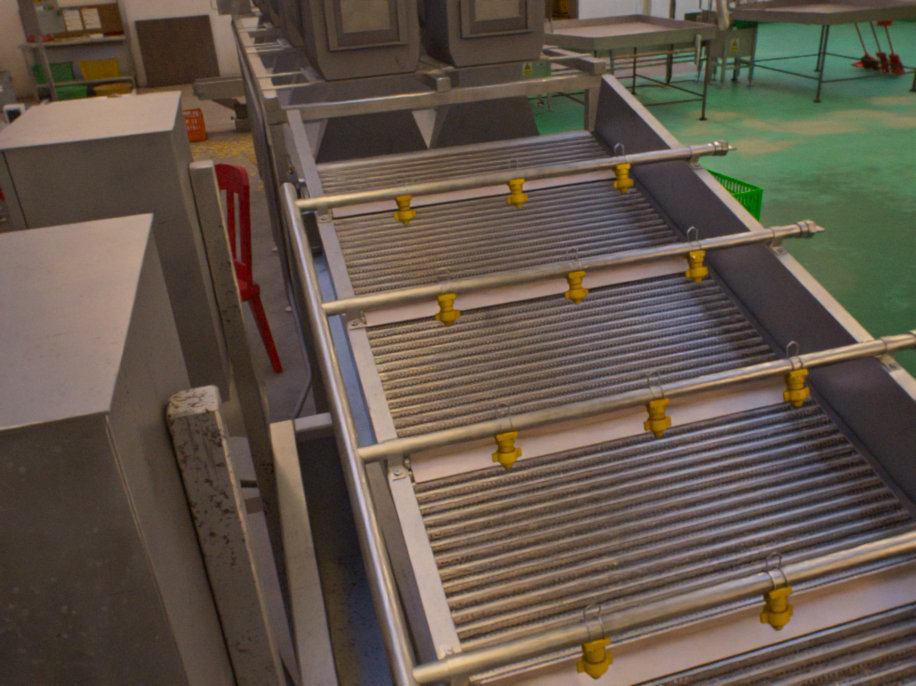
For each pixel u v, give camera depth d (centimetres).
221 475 64.9
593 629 96.1
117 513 45.8
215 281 139.5
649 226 194.9
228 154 770.3
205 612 64.9
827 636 116.8
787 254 159.5
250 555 69.2
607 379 155.1
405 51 223.3
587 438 143.3
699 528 130.4
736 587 100.6
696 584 122.4
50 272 61.7
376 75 224.1
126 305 54.8
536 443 142.2
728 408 149.4
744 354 161.4
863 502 134.9
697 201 183.7
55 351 48.9
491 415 147.8
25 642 47.8
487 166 214.4
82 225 72.5
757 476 138.5
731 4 1439.5
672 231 192.7
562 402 150.7
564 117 828.4
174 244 119.1
